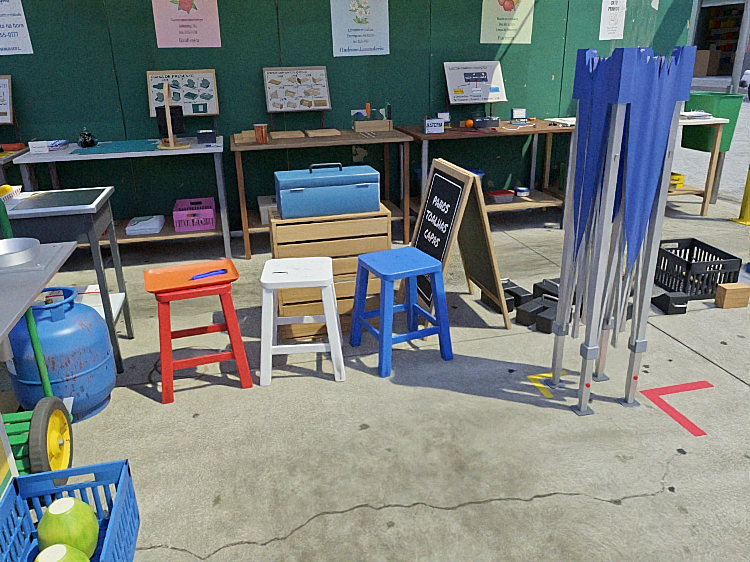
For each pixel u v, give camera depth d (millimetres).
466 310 3115
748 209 4474
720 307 3070
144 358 2699
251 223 4094
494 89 4449
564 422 2159
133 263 3965
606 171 1906
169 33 3973
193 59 4061
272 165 4431
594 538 1645
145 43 3961
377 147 4567
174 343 2835
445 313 2546
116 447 2083
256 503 1805
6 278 1242
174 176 4297
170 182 4305
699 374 2452
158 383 2488
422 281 2930
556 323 2306
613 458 1963
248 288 3486
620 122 1837
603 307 2083
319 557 1605
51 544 1514
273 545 1649
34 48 3825
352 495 1828
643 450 1999
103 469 1659
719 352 2624
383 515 1746
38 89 3910
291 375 2524
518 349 2695
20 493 1626
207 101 4016
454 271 3673
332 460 1988
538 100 4736
